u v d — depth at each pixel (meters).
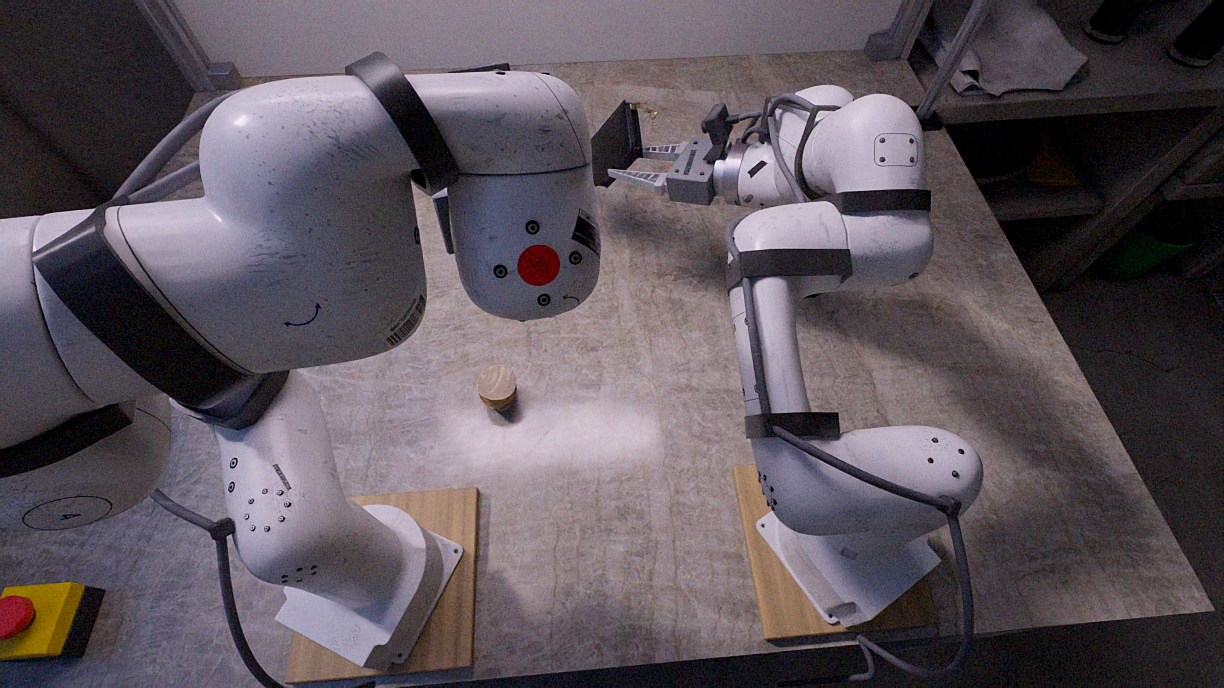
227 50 1.121
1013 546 0.710
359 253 0.247
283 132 0.226
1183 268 2.065
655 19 1.138
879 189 0.488
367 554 0.520
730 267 0.510
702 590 0.682
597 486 0.745
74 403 0.227
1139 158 1.551
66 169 1.816
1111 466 0.763
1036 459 0.767
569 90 0.290
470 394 0.810
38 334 0.207
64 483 0.262
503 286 0.287
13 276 0.205
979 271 0.927
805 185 0.598
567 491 0.741
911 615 0.656
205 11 1.057
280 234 0.233
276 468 0.450
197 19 1.068
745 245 0.496
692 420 0.792
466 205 0.283
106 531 0.712
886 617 0.655
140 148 1.806
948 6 1.288
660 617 0.667
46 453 0.246
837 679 0.717
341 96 0.235
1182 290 2.042
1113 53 1.322
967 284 0.914
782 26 1.171
